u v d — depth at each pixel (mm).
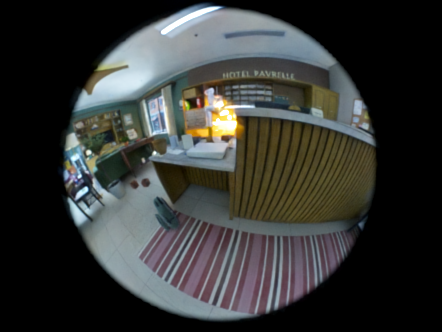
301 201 566
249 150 528
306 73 1188
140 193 1363
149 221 915
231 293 318
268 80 1563
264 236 751
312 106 1338
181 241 749
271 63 1423
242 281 404
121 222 787
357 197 306
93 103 1225
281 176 541
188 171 1334
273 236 728
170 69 1870
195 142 988
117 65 668
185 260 577
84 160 1397
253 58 1491
